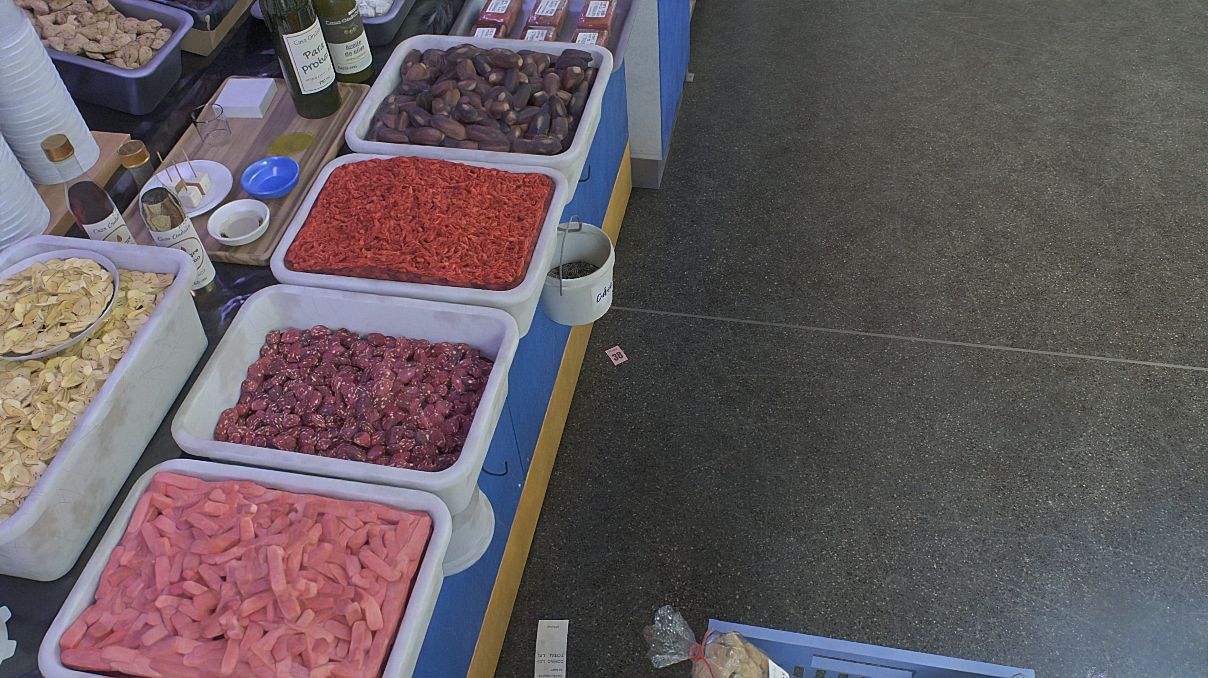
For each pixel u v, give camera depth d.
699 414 2.246
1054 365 2.272
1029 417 2.183
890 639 1.873
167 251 1.199
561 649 1.891
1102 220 2.570
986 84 2.981
